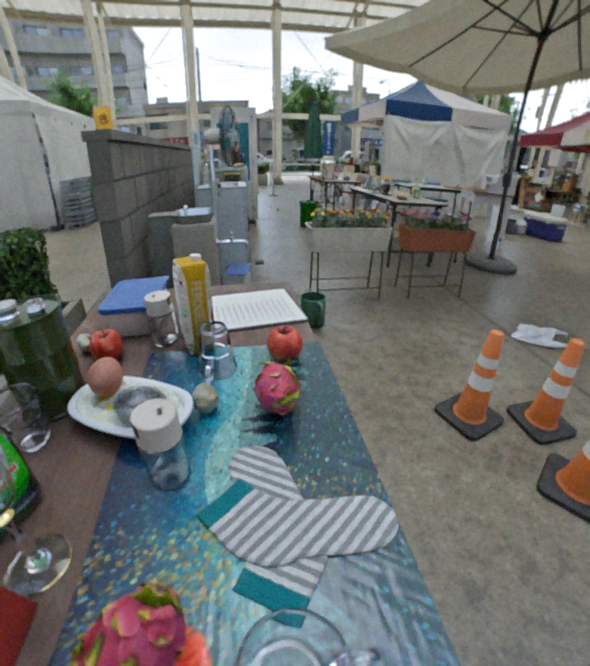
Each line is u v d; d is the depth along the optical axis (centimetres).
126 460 46.0
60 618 28.0
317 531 36.7
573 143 741.3
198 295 65.0
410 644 26.6
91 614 28.4
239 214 264.7
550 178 915.8
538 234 552.3
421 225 260.5
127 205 177.3
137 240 196.6
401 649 26.3
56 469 43.6
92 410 50.2
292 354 67.4
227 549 35.1
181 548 35.1
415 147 629.8
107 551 34.0
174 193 327.2
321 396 59.6
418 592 30.6
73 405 51.0
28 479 37.4
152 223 204.0
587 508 104.2
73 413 49.2
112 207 160.3
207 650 26.4
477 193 428.1
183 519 38.4
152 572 32.4
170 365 67.7
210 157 220.2
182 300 64.9
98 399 53.5
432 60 362.8
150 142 221.3
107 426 47.0
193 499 41.0
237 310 89.6
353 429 52.4
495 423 145.4
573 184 938.8
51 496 39.7
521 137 892.8
